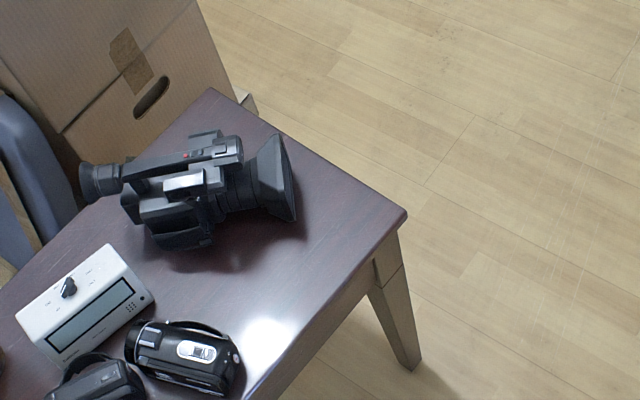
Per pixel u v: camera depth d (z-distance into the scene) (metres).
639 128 1.555
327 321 1.004
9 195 1.305
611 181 1.507
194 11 1.334
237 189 0.966
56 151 1.335
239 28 1.875
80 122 1.232
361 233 0.977
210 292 0.972
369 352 1.418
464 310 1.428
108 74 1.232
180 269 0.996
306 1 1.882
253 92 1.769
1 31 1.052
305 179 1.032
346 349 1.428
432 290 1.457
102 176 0.938
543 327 1.388
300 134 1.688
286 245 0.987
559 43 1.692
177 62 1.353
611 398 1.310
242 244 0.999
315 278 0.957
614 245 1.442
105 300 0.929
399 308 1.173
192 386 0.896
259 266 0.979
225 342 0.887
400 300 1.159
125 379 0.866
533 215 1.499
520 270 1.448
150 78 1.316
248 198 0.971
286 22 1.859
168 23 1.283
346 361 1.417
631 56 1.643
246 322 0.943
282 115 1.722
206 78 1.434
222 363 0.873
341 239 0.978
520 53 1.696
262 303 0.952
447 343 1.402
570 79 1.640
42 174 1.190
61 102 1.184
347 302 1.023
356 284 1.017
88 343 0.944
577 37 1.691
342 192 1.012
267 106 1.742
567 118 1.594
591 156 1.542
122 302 0.943
